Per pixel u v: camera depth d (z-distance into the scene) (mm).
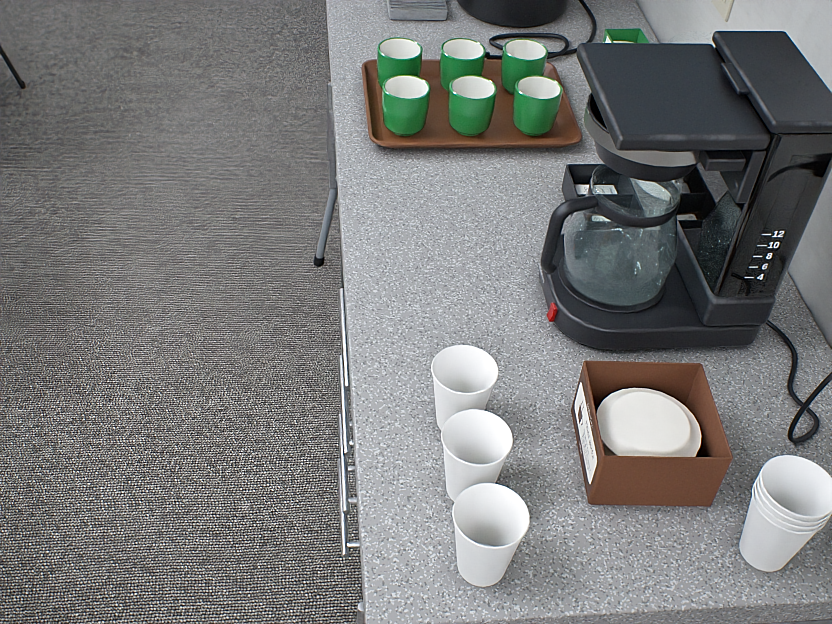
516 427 1119
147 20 3628
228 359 2407
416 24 1816
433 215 1399
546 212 1420
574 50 1767
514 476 1068
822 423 1154
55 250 2661
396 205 1410
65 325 2457
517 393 1158
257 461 2186
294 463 2188
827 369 1220
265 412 2291
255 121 3184
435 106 1607
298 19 3709
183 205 2840
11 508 2058
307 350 2446
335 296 2597
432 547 996
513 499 946
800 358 1231
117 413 2261
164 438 2217
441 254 1336
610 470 1005
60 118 3125
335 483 2155
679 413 1067
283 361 2413
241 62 3451
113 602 1916
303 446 2224
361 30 1786
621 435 1040
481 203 1426
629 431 1043
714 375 1200
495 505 964
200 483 2133
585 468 1061
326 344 2465
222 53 3488
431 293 1277
